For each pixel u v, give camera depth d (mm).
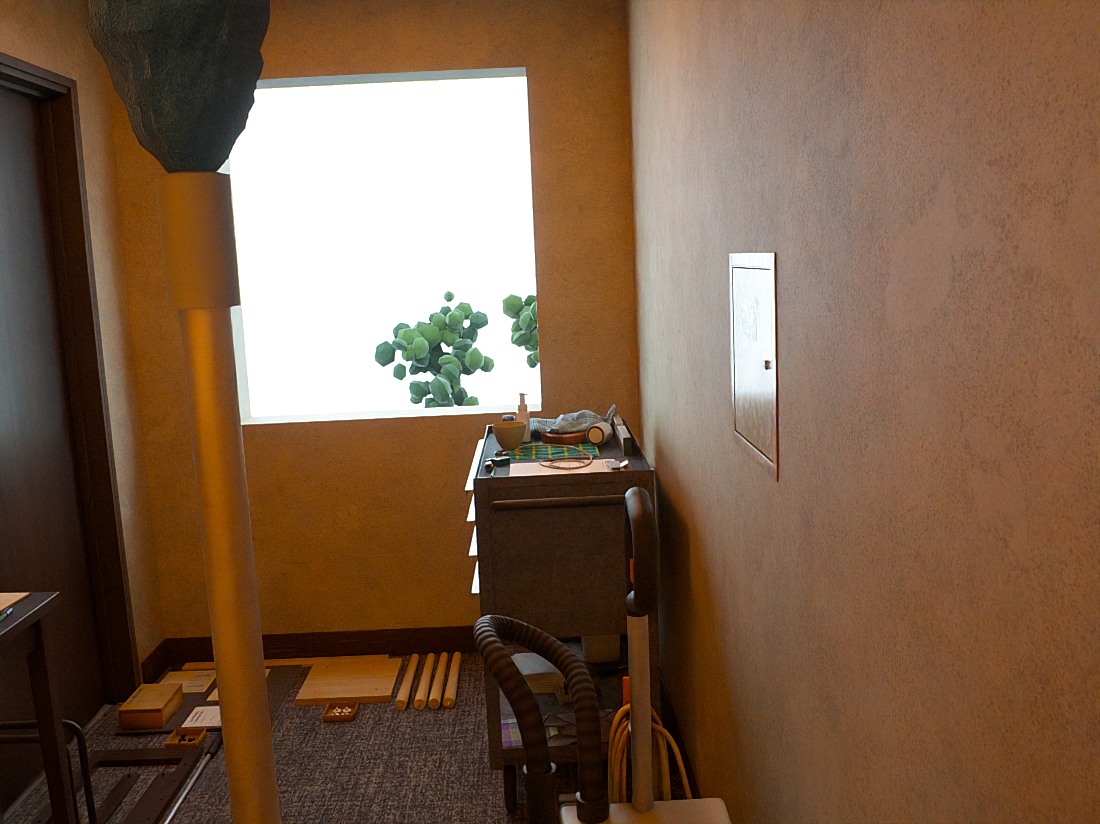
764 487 1631
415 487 3683
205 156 432
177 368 3596
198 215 431
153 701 3244
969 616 850
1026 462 737
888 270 1010
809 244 1297
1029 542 737
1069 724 686
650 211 3004
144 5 398
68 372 3246
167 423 3625
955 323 853
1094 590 649
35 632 2113
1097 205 624
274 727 3213
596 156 3521
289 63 3447
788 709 1527
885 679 1074
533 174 3525
